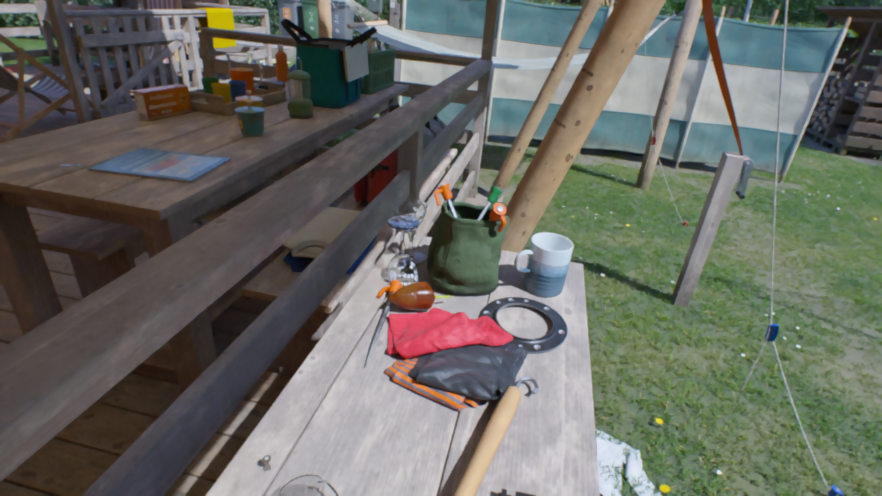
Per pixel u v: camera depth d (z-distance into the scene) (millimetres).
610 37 1034
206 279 608
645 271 2687
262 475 575
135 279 585
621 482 1485
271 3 11372
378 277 992
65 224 1722
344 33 10382
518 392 694
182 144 1655
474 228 891
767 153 4412
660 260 2827
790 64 4084
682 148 4505
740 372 1977
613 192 3838
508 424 645
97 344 480
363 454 613
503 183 3418
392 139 1268
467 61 3073
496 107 4728
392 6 10815
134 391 1644
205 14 5040
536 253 942
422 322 852
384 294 939
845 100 5781
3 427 388
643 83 4407
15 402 409
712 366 2005
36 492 1306
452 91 1945
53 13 3558
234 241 690
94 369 464
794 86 4148
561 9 4263
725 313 2357
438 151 2039
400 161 1635
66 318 511
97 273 1780
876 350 2206
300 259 1590
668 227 3286
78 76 3804
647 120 4525
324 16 3900
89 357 463
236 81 2182
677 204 3675
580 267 1103
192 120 1931
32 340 478
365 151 1122
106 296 551
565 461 629
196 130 1822
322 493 561
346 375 734
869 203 4149
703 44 4132
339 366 751
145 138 1678
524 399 721
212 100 2023
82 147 1543
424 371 707
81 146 1550
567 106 1122
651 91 4421
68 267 2277
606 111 4548
